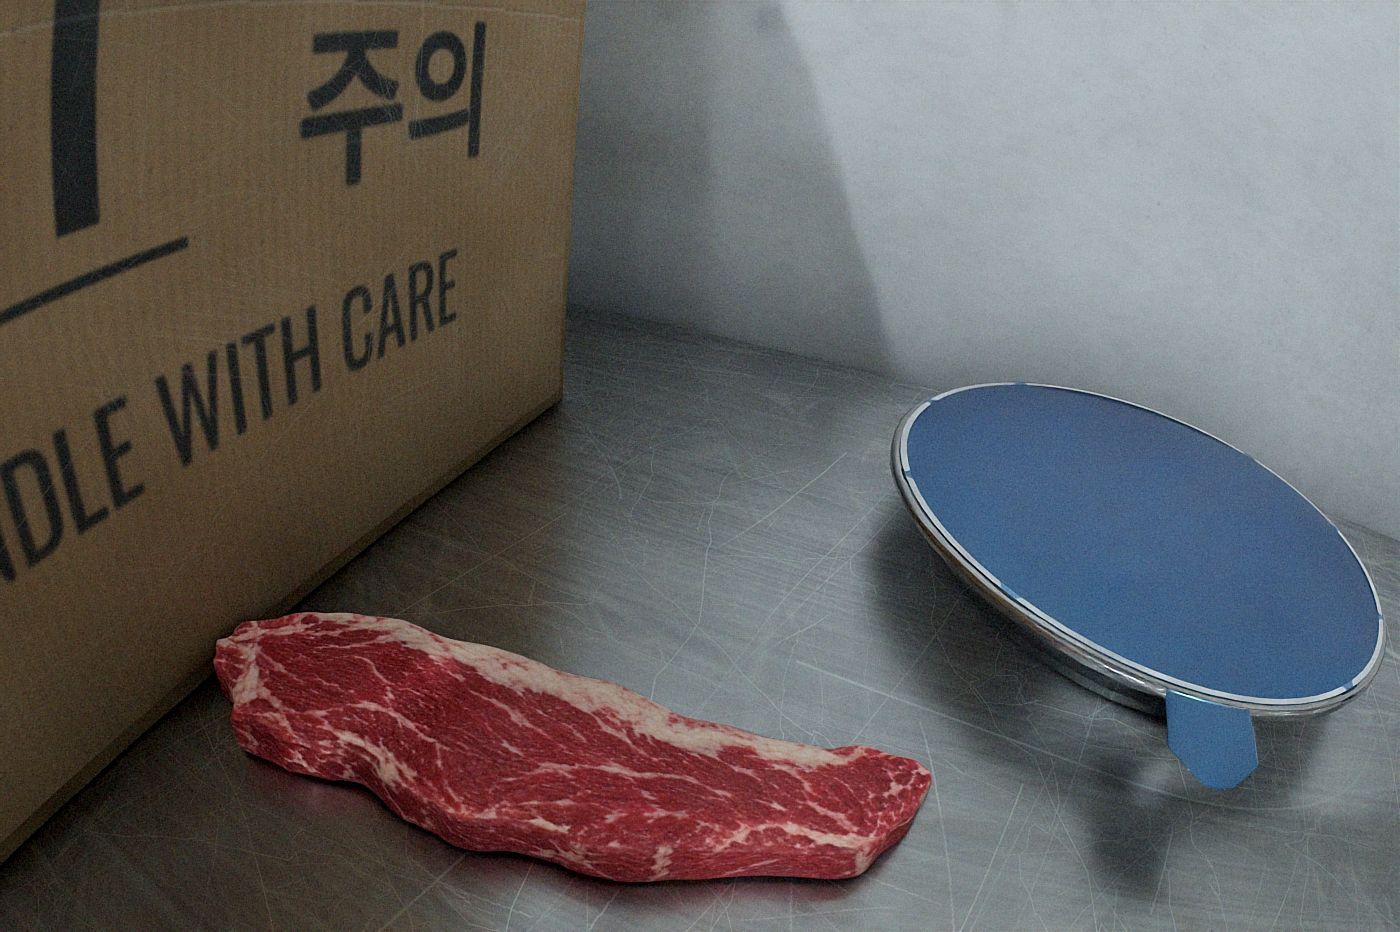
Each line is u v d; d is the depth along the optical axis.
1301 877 0.113
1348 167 0.213
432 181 0.184
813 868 0.124
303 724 0.133
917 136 0.294
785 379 0.320
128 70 0.095
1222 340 0.271
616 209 0.359
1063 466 0.225
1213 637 0.155
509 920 0.115
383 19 0.148
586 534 0.215
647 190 0.349
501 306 0.231
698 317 0.365
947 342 0.324
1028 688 0.172
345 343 0.171
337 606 0.178
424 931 0.110
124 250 0.108
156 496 0.128
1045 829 0.135
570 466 0.245
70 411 0.105
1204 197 0.252
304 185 0.145
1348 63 0.194
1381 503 0.255
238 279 0.136
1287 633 0.155
